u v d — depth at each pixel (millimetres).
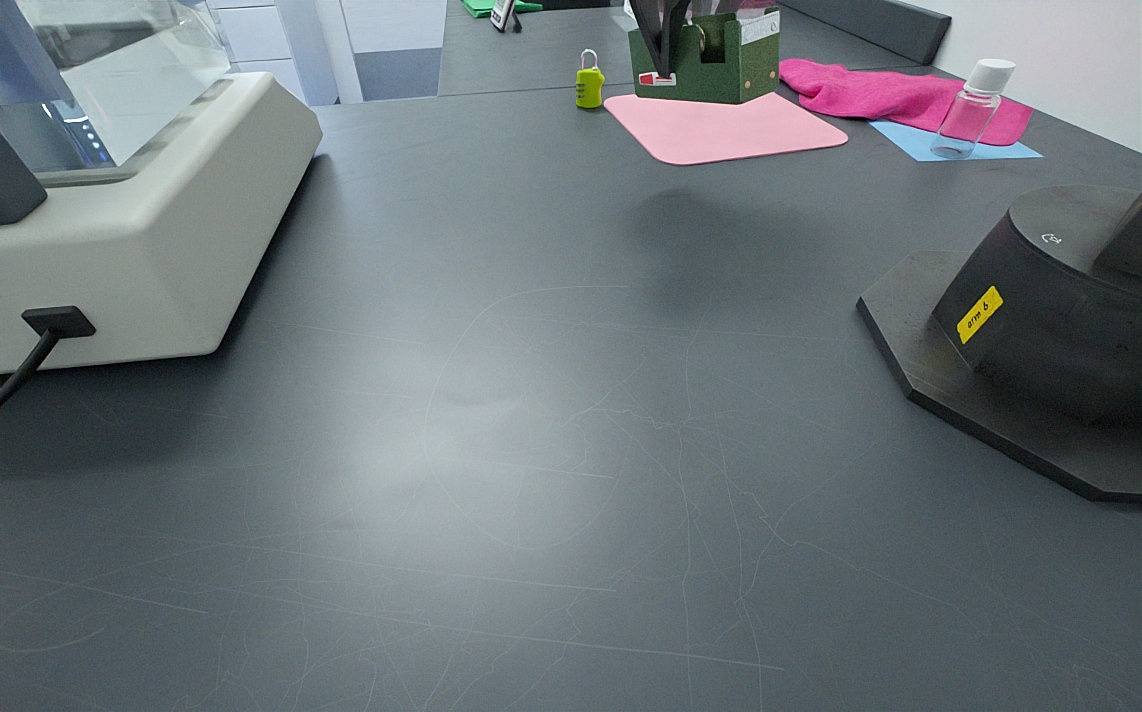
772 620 211
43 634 214
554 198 477
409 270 400
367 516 250
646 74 431
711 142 556
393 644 208
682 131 580
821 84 623
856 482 256
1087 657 198
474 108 657
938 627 207
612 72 753
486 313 359
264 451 279
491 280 387
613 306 361
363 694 195
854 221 436
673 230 432
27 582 230
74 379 323
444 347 336
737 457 269
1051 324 257
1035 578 220
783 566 227
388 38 2925
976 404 278
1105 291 238
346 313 364
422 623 214
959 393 284
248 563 234
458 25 1001
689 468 265
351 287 386
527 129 601
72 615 219
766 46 350
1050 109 597
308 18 2570
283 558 235
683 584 223
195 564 234
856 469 261
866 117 590
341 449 279
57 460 278
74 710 194
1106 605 212
